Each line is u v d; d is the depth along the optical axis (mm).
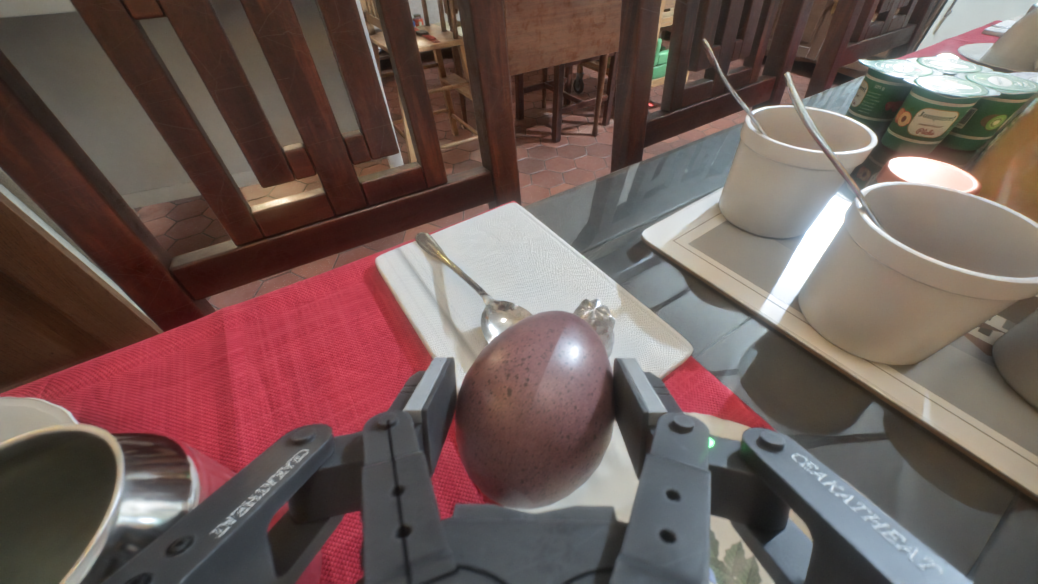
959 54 684
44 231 745
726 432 191
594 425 120
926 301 196
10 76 259
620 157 586
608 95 2171
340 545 177
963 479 199
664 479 70
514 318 257
